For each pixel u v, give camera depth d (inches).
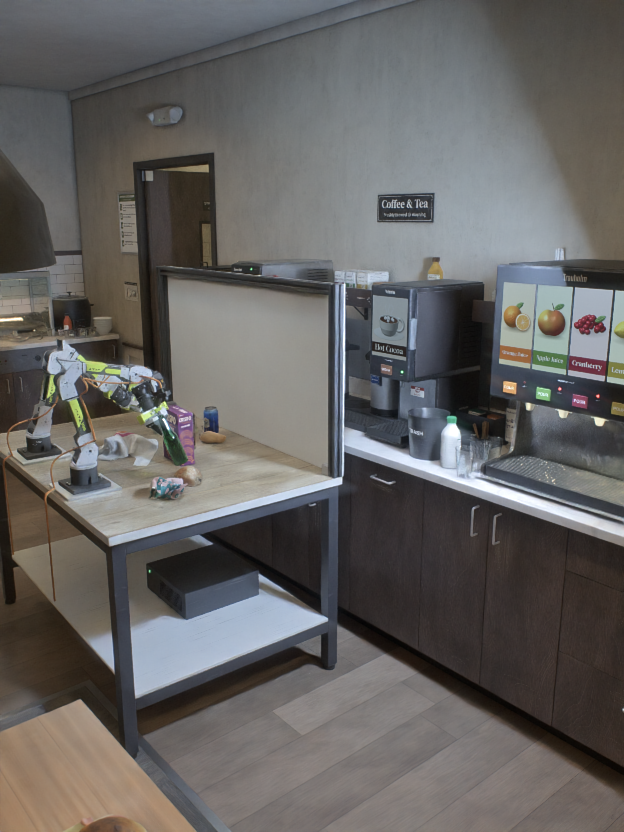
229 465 117.30
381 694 113.16
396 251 143.50
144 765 98.50
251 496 104.19
